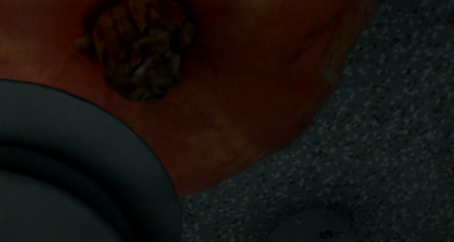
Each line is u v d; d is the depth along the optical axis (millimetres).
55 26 175
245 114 208
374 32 335
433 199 436
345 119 367
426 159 408
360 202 415
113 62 168
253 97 204
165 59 172
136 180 94
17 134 88
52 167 85
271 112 213
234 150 221
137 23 168
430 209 442
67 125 89
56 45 178
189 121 205
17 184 79
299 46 199
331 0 194
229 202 381
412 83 365
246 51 192
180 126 205
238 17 185
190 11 183
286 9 188
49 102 88
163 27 168
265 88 203
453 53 360
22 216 81
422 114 382
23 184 79
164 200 97
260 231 404
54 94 88
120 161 92
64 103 88
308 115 235
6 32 172
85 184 87
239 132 214
